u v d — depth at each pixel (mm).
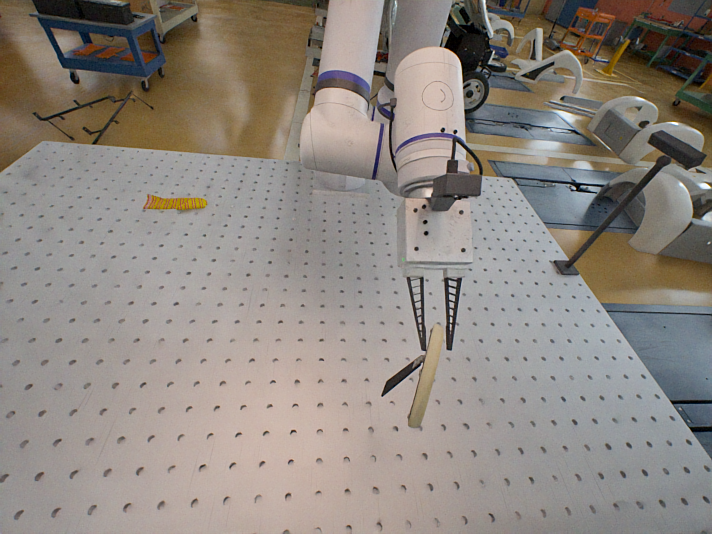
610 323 901
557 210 2648
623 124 3596
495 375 743
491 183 1365
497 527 546
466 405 686
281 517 519
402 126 428
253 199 1080
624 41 6165
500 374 747
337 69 520
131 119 2780
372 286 882
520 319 869
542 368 772
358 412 647
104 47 3241
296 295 828
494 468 608
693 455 674
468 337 807
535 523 557
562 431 674
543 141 3644
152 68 3189
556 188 2934
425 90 412
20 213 900
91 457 541
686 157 696
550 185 2958
